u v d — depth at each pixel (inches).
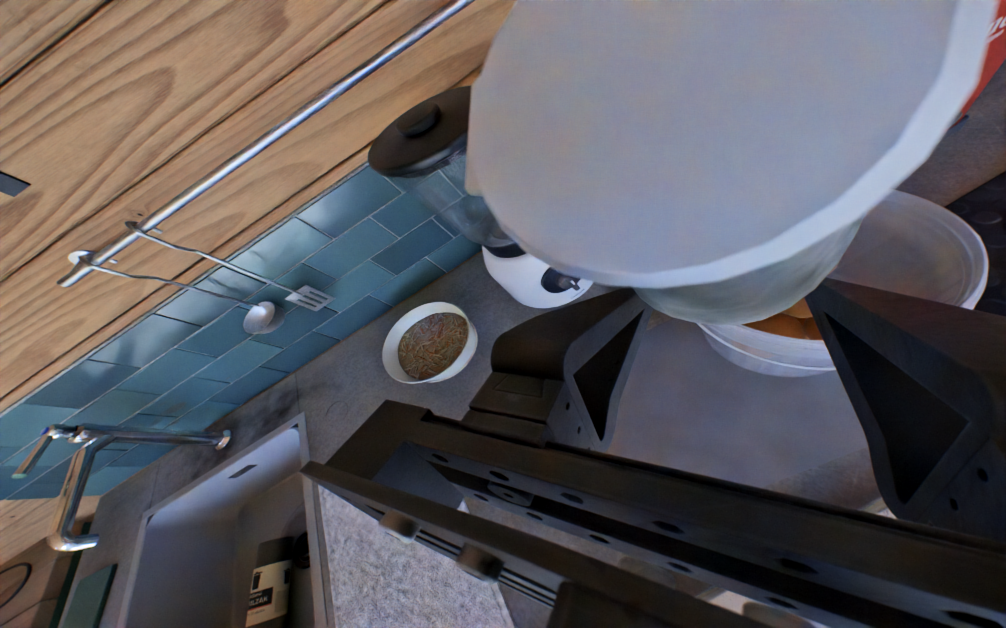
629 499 2.12
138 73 14.59
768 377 16.18
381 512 2.70
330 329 29.26
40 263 18.02
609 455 2.50
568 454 2.60
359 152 20.51
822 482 13.70
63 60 13.54
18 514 30.83
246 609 27.88
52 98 14.13
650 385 18.11
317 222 22.04
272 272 23.27
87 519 35.43
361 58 17.25
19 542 33.69
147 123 15.81
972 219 16.30
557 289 20.98
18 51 12.96
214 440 28.95
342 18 15.91
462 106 13.24
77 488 20.88
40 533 33.99
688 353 18.20
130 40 13.86
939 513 2.31
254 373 29.42
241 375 28.97
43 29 12.83
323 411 27.08
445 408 22.68
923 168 18.64
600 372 4.37
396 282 28.44
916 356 2.40
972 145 18.27
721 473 14.97
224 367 27.59
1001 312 14.13
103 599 25.42
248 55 15.54
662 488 2.12
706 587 13.42
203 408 30.00
